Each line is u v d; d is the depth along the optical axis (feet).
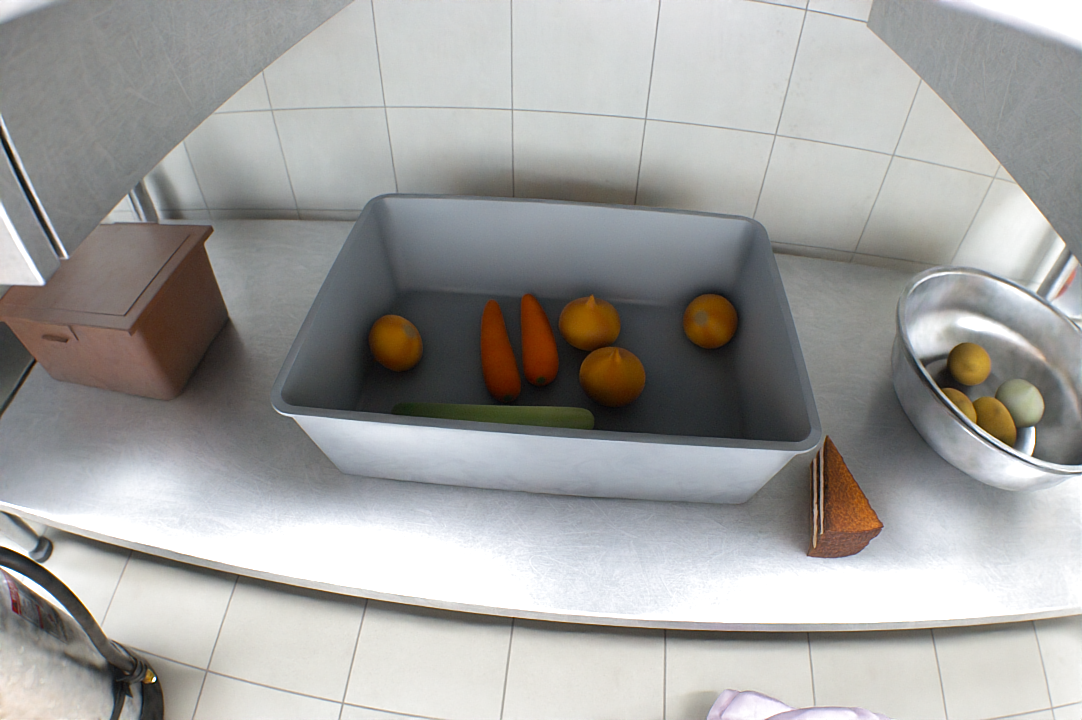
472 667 2.332
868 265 3.339
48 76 0.754
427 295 2.838
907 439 2.395
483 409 2.238
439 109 2.835
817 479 2.160
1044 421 2.391
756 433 2.229
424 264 2.775
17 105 0.701
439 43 2.571
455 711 2.203
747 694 1.985
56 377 2.337
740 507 2.161
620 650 2.411
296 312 2.744
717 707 2.065
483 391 2.463
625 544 2.049
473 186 3.173
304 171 3.132
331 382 2.153
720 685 2.313
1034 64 1.139
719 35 2.455
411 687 2.254
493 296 2.850
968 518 2.134
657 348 2.669
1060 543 2.042
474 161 3.055
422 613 2.475
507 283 2.828
